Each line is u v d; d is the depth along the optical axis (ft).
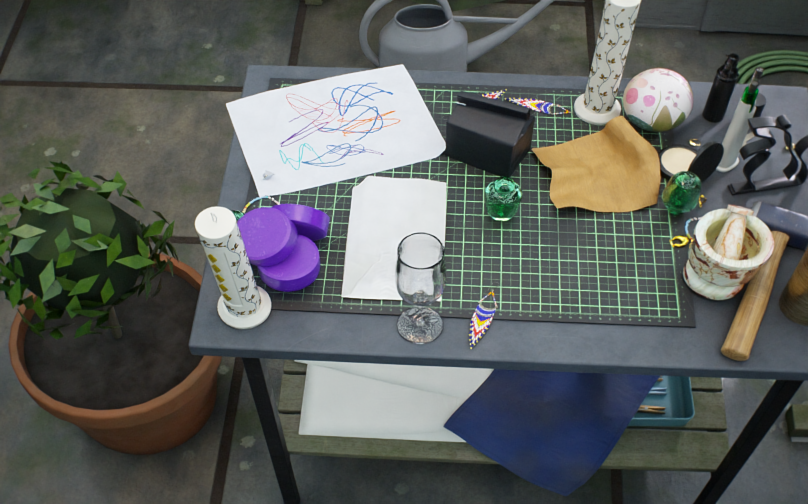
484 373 6.439
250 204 5.108
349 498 6.807
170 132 8.685
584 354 4.617
